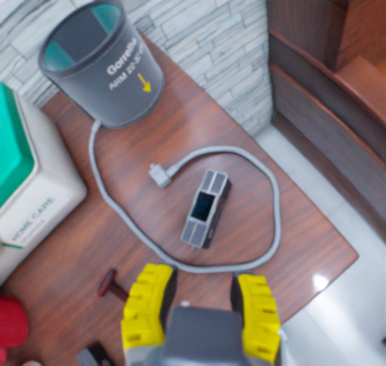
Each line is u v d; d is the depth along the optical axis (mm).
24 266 352
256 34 662
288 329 921
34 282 342
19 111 294
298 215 310
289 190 319
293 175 1064
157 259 323
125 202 349
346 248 292
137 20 435
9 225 285
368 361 836
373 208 886
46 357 310
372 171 729
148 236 332
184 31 523
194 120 363
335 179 973
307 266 294
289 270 296
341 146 807
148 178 352
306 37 567
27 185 266
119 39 267
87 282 329
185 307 88
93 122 394
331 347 877
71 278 334
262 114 1031
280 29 623
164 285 157
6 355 304
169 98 380
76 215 357
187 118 366
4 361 297
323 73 621
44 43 280
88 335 311
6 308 300
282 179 324
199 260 315
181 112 370
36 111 353
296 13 528
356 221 980
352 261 287
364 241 956
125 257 330
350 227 978
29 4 281
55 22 336
